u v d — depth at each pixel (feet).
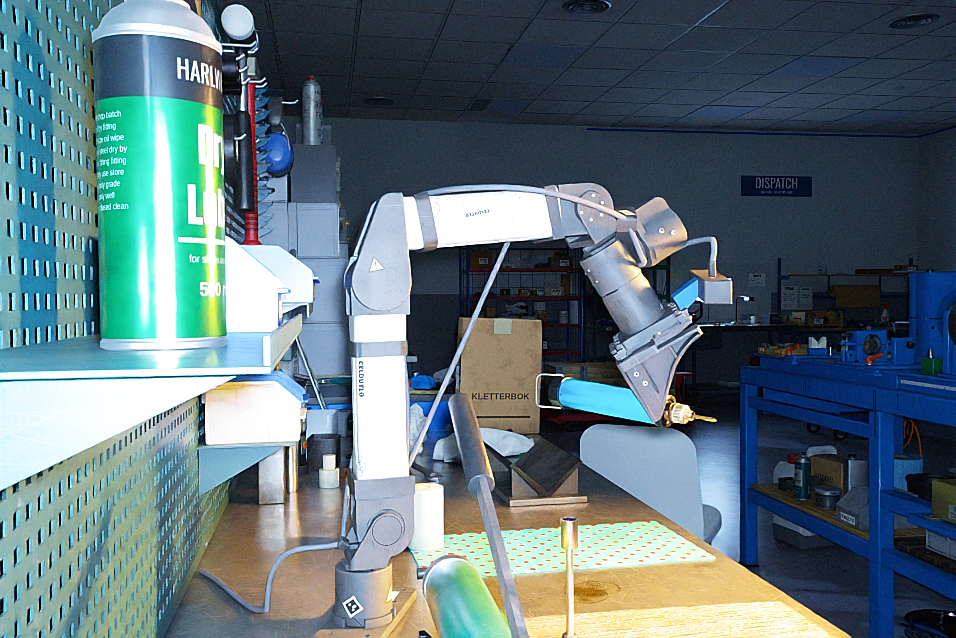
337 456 6.018
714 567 3.768
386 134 30.948
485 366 7.262
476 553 3.956
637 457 9.719
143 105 1.438
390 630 3.044
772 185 33.610
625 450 9.757
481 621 2.202
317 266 9.195
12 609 1.591
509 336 7.317
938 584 9.091
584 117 30.720
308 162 9.599
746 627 3.090
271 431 3.905
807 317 32.115
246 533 4.347
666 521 4.528
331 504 4.933
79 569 2.012
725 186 33.312
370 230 2.933
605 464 9.929
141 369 1.084
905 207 34.686
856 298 33.579
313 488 5.349
